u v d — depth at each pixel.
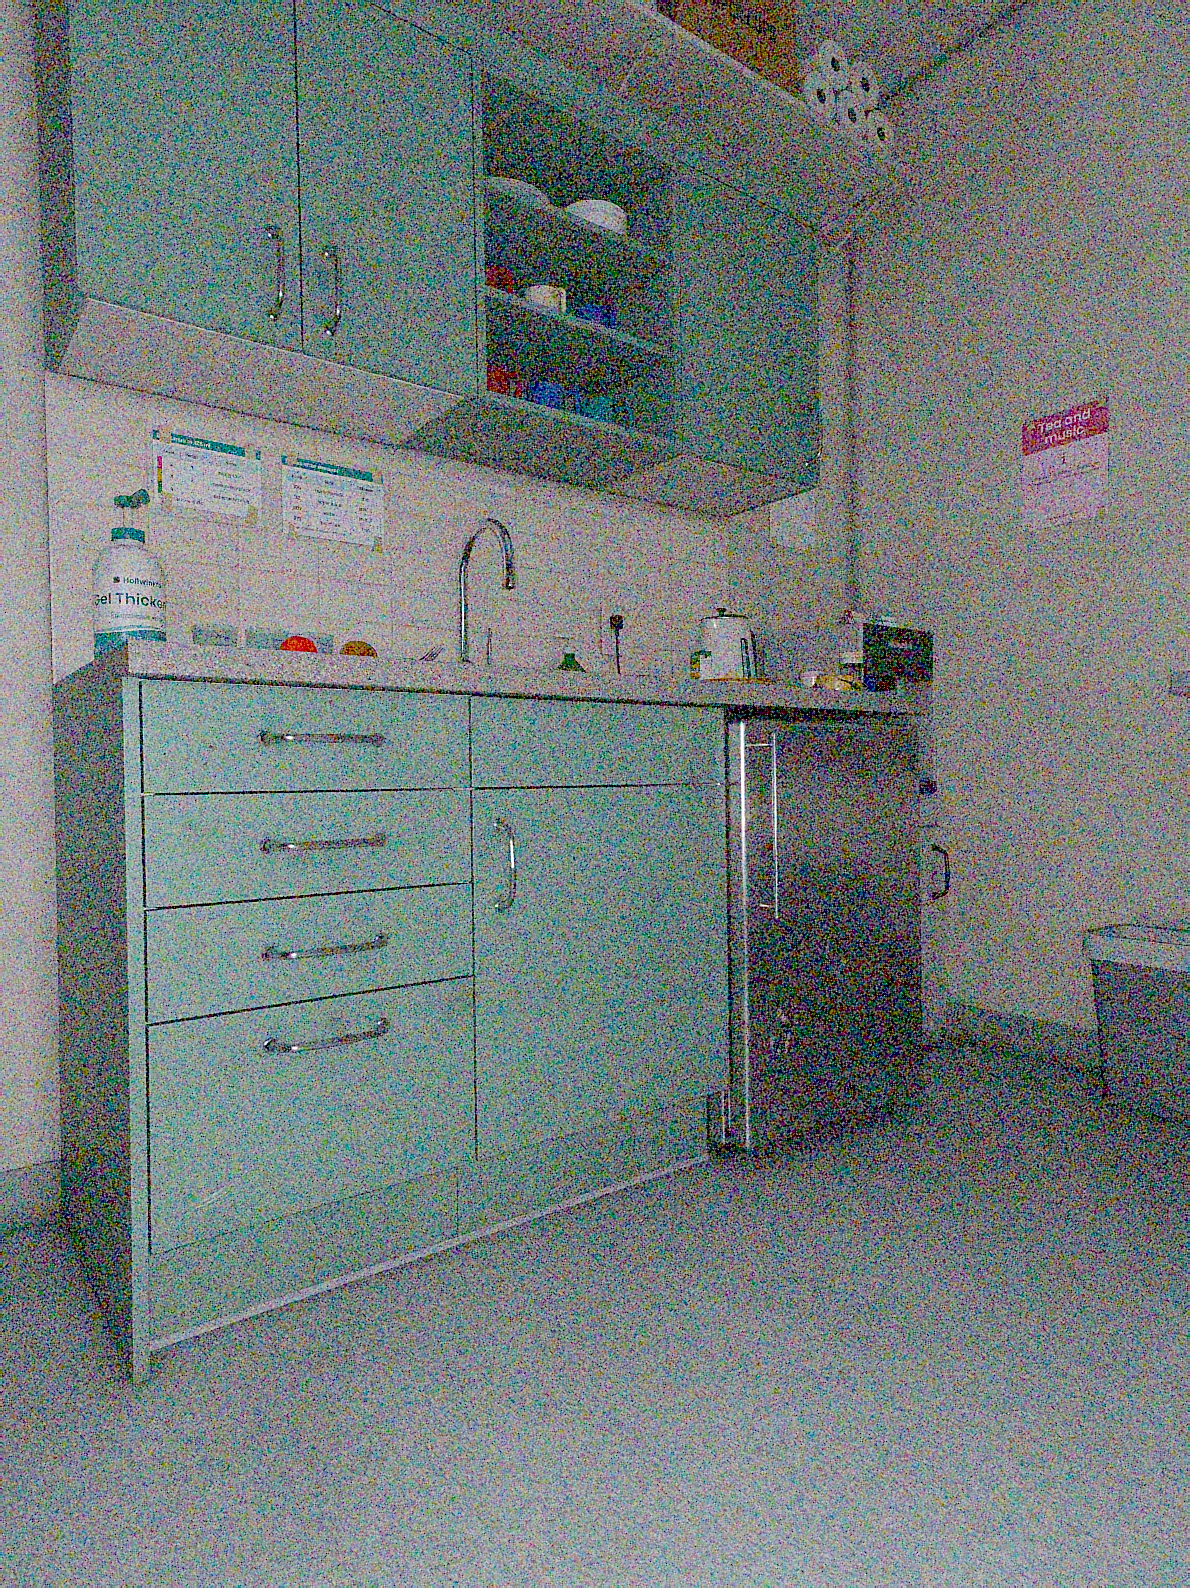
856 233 2.896
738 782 1.773
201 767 1.231
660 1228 1.569
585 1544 0.927
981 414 2.580
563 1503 0.979
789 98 2.252
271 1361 1.227
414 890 1.410
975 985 2.622
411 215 1.682
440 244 1.715
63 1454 1.067
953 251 2.639
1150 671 2.250
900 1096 2.048
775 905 1.758
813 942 1.881
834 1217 1.601
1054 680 2.432
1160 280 2.222
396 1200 1.463
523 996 1.524
